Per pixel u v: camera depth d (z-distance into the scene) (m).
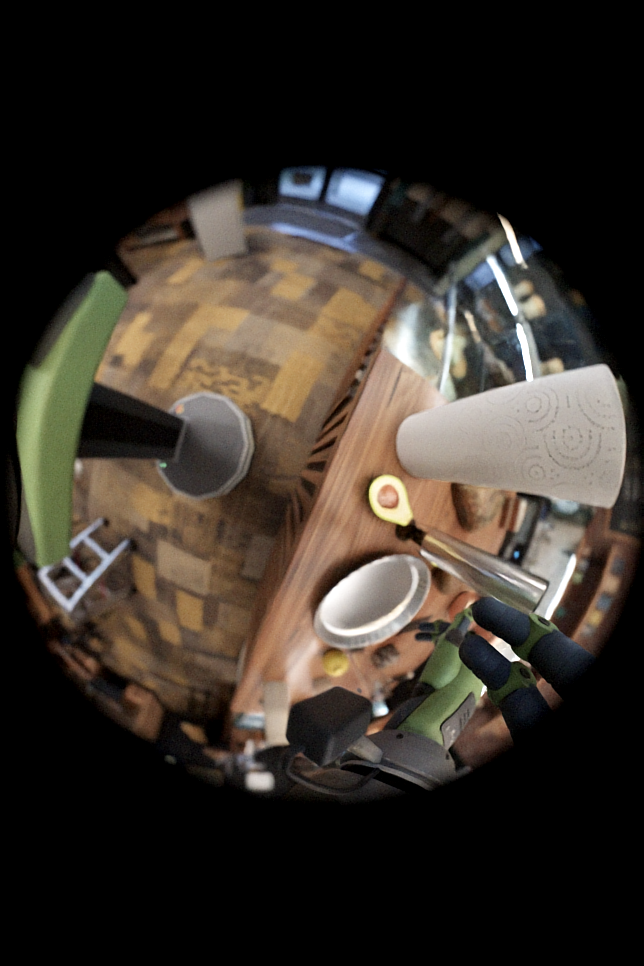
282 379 1.029
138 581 0.905
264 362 0.978
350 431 0.249
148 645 0.940
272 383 1.018
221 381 0.930
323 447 0.715
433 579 0.349
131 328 0.556
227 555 1.102
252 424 1.032
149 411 0.422
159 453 0.569
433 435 0.186
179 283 0.576
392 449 0.269
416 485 0.290
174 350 0.773
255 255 0.689
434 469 0.208
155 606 0.966
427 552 0.209
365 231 0.783
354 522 0.270
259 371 0.982
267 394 1.023
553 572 0.637
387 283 1.043
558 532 0.721
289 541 0.516
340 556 0.274
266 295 0.855
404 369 0.256
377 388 0.249
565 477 0.051
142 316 0.561
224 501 1.054
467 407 0.137
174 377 0.824
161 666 0.995
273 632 0.268
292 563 0.256
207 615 1.110
